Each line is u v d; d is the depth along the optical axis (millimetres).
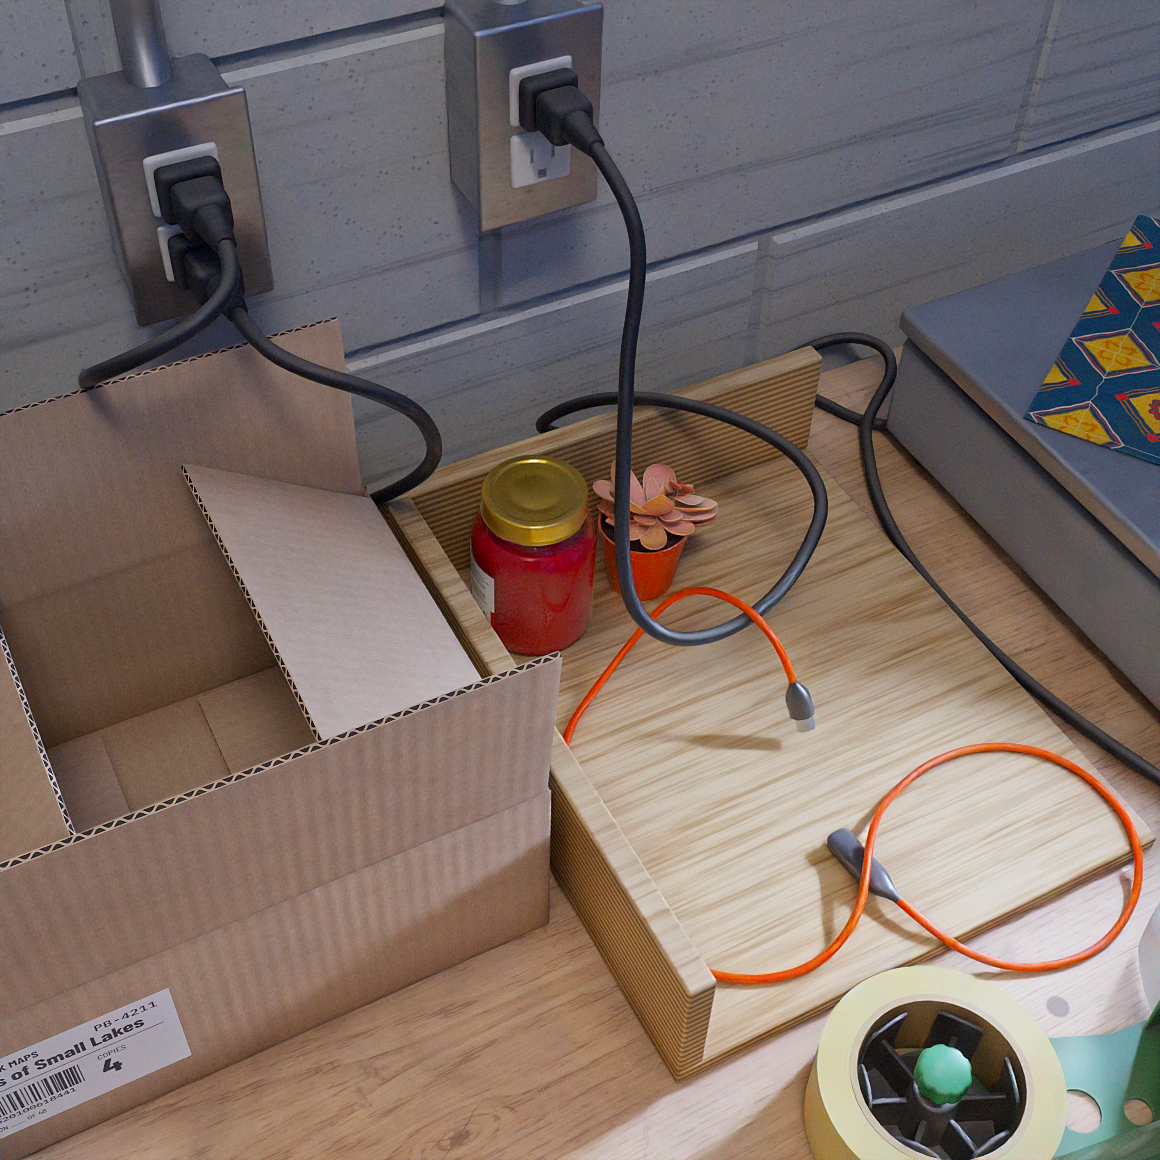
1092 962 806
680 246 1006
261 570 742
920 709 902
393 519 893
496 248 940
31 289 808
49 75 738
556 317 998
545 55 797
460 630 839
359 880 700
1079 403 929
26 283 804
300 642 712
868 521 1005
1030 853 836
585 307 1004
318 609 742
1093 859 835
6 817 644
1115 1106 752
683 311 1049
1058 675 937
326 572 772
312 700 683
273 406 797
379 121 839
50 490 765
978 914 810
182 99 723
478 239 928
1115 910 828
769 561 979
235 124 741
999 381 943
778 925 803
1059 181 1141
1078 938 816
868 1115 694
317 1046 766
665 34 888
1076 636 958
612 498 921
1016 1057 716
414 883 724
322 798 631
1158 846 855
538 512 857
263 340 722
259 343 722
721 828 843
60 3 718
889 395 1109
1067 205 1164
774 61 939
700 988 693
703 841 837
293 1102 746
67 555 794
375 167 857
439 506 919
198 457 795
